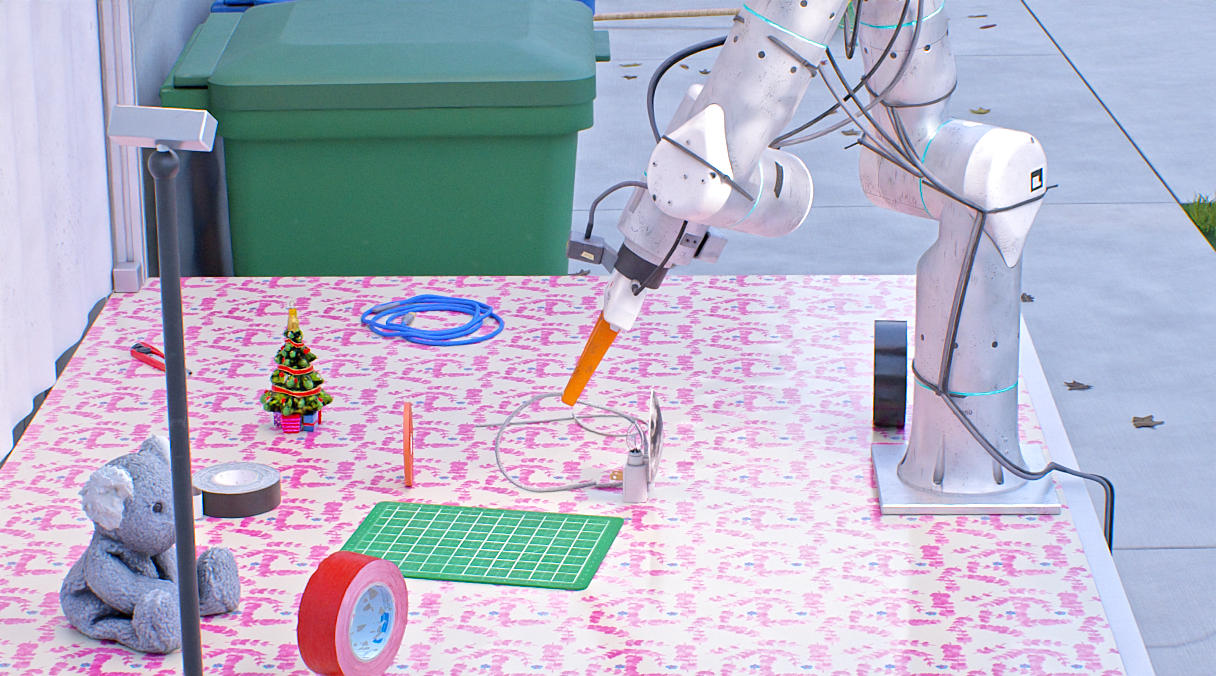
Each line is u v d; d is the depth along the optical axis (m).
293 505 3.466
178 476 2.587
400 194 4.737
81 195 4.162
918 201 3.392
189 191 5.500
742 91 3.197
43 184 3.921
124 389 3.883
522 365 3.962
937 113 3.374
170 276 2.532
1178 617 5.097
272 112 4.669
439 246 4.768
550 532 3.366
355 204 4.741
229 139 4.716
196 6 5.621
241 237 4.767
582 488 3.510
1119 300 6.898
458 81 4.655
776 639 3.075
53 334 3.988
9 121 3.683
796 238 7.438
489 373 3.931
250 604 3.180
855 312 4.175
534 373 3.929
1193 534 5.469
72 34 4.096
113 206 4.312
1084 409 6.155
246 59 4.714
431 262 4.778
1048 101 8.867
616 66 9.394
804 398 3.818
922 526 3.379
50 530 3.396
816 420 3.735
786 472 3.555
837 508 3.437
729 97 3.203
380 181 4.729
